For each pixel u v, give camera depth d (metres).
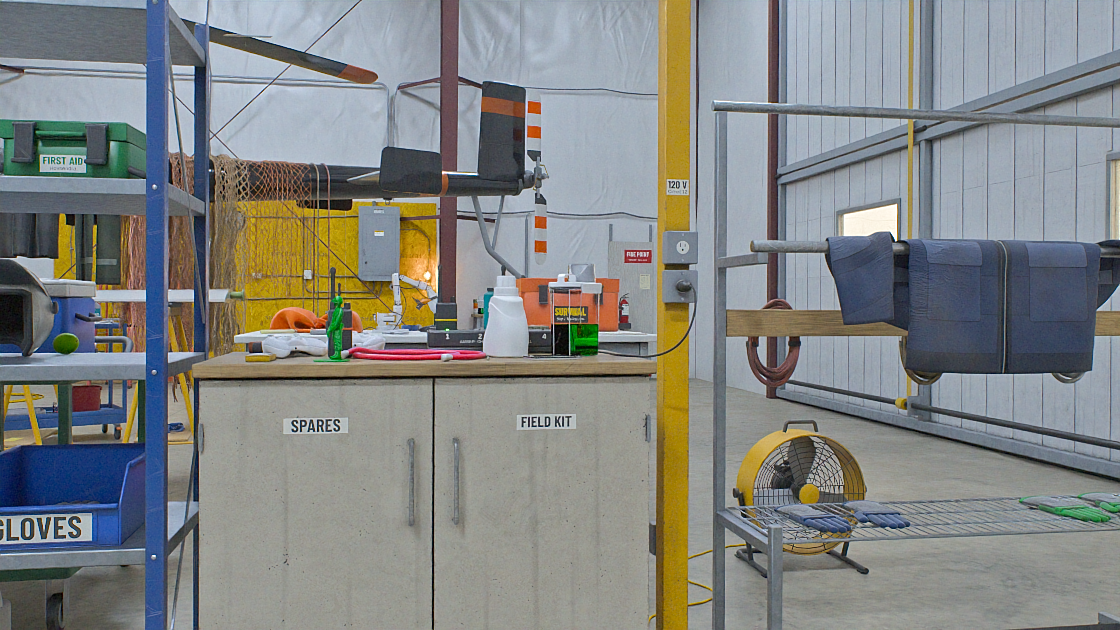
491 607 2.158
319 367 2.069
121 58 2.431
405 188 6.399
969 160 7.171
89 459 2.406
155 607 2.032
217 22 12.425
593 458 2.197
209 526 2.051
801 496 3.716
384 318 4.301
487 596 2.156
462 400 2.144
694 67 13.553
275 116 12.553
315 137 12.647
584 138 13.274
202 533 2.048
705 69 13.219
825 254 2.520
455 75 12.139
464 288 12.975
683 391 2.457
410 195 7.195
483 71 13.040
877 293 2.434
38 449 2.383
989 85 6.934
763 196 11.110
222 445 2.054
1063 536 4.294
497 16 13.048
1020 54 6.592
